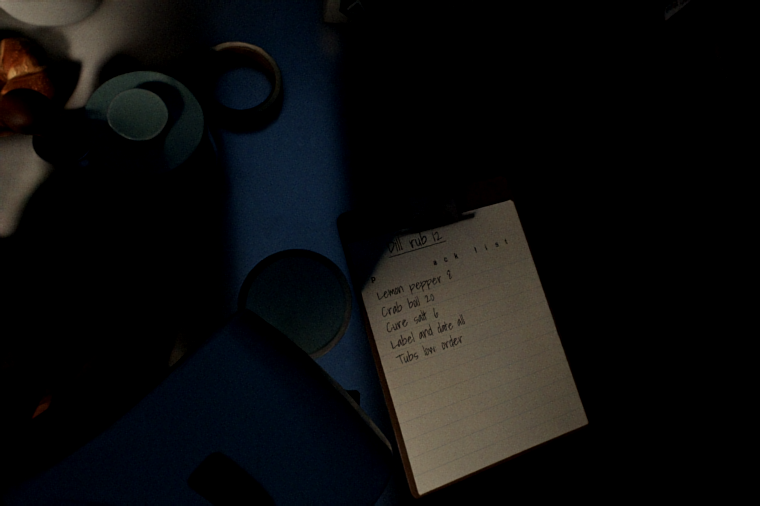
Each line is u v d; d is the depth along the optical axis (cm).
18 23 45.8
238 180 47.0
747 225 143.6
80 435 11.3
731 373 147.4
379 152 50.8
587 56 170.5
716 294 160.4
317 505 10.7
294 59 51.1
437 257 49.1
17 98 35.8
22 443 15.9
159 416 10.1
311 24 52.4
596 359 51.0
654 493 141.0
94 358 39.5
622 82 154.9
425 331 47.2
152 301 37.6
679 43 132.4
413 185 50.8
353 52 52.7
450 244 49.7
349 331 46.2
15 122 35.9
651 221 161.2
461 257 49.7
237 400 10.5
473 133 53.7
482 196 51.9
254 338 11.0
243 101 48.9
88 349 39.6
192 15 49.7
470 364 47.5
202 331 43.4
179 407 10.2
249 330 11.1
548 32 169.1
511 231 51.5
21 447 15.7
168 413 10.2
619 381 146.3
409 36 54.7
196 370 10.4
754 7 115.0
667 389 149.1
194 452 10.1
